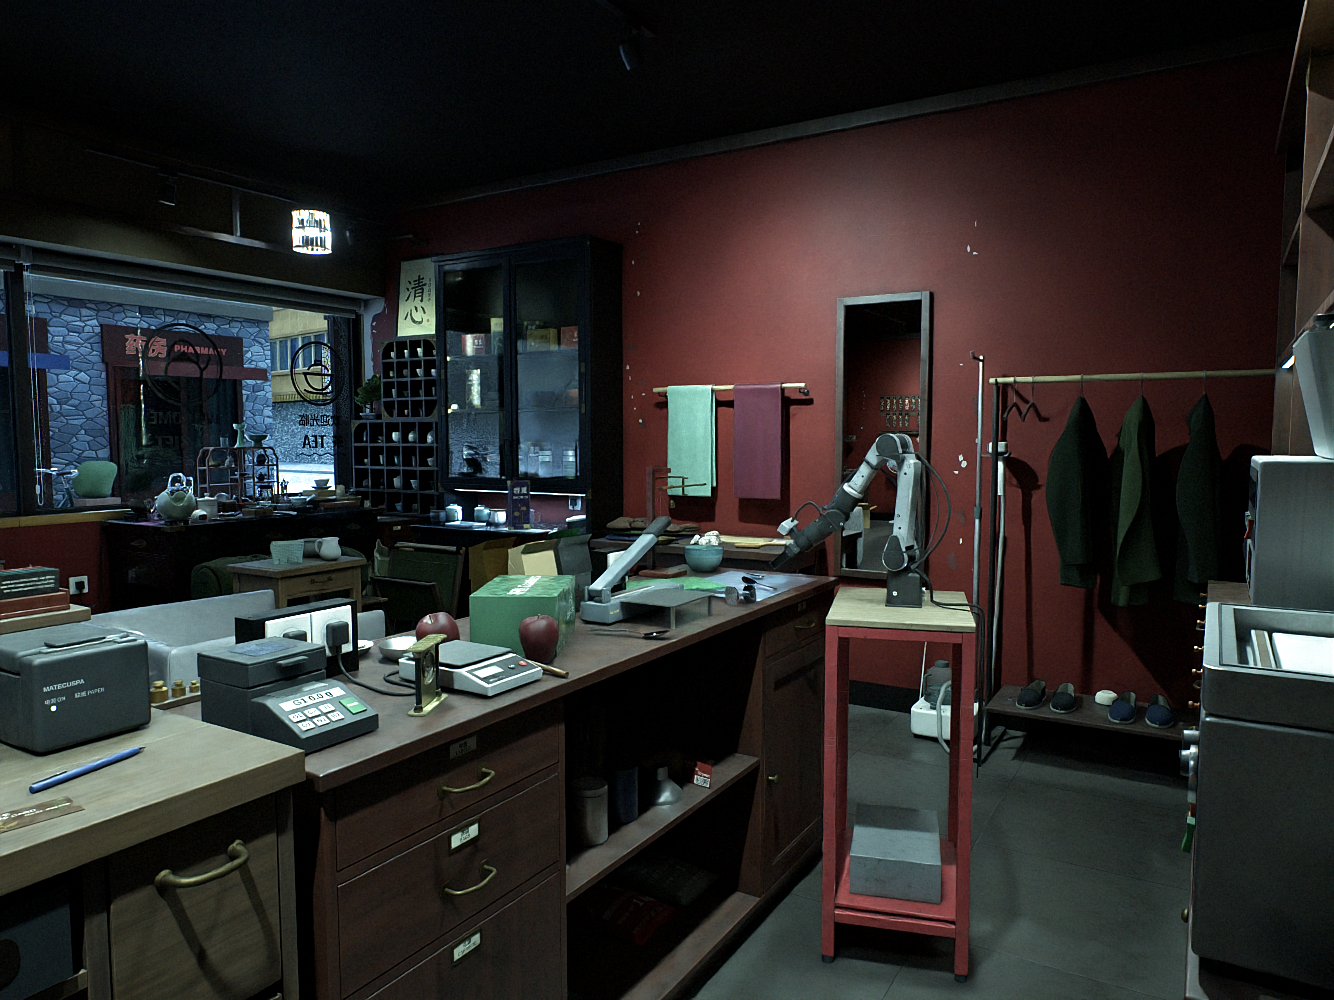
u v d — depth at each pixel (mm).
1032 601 3858
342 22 3196
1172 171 3487
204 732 1188
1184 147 3462
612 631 1930
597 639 1900
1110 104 3582
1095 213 3635
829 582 2645
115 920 946
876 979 2139
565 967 1627
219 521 4510
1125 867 2689
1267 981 711
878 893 2227
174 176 4243
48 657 1101
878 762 3552
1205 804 707
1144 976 2149
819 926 2369
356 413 5957
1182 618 3569
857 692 4296
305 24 3211
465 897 1396
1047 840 2868
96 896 931
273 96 3893
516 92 3852
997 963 2202
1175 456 3545
